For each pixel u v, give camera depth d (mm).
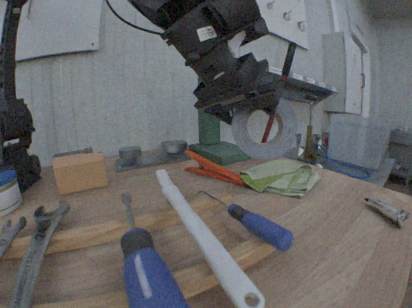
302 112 1082
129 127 582
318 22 1016
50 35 346
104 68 488
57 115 446
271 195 282
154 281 82
